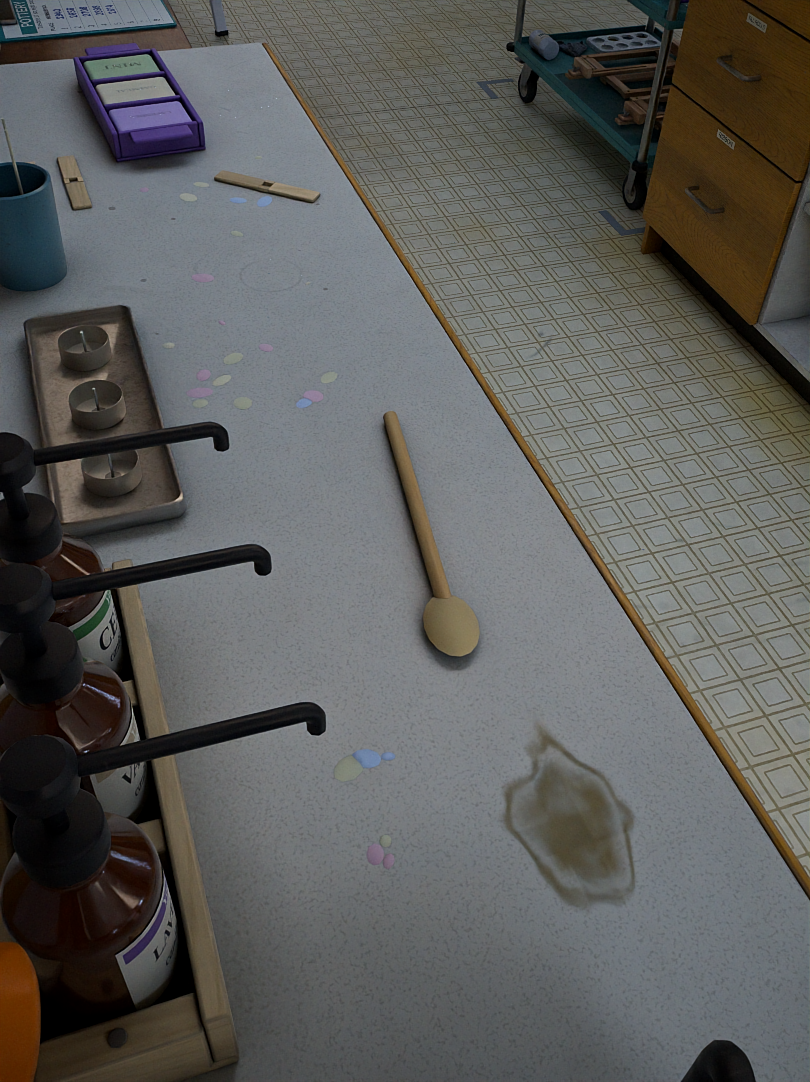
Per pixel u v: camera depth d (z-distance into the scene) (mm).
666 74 3129
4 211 833
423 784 563
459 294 2567
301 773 565
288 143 1105
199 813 546
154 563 423
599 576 676
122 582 418
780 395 2318
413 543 692
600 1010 482
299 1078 457
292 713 375
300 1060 463
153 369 817
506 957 498
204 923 448
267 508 711
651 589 1892
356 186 1045
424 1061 464
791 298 2294
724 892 525
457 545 692
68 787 348
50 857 368
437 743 582
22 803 341
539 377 2336
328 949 498
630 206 2885
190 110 1086
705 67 2286
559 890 522
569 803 558
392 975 490
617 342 2443
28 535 480
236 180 1034
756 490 2092
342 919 508
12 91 1173
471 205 2890
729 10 2170
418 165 3050
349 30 3786
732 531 2006
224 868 525
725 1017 482
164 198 1012
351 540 692
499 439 771
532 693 608
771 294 2266
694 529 2006
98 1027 422
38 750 352
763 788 1606
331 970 491
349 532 697
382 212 2845
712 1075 372
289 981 487
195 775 562
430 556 667
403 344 853
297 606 649
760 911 519
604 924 511
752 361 2407
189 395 795
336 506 714
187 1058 434
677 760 579
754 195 2217
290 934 502
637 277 2651
